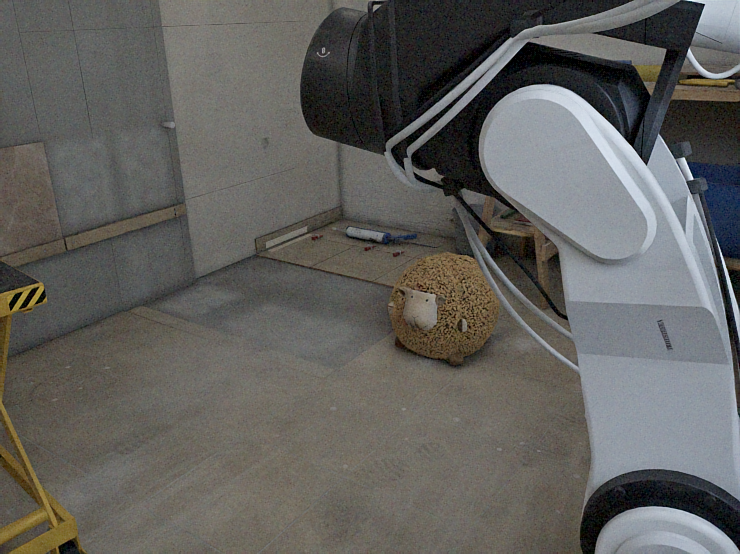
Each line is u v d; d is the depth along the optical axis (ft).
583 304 1.637
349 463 5.439
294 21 10.091
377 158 11.127
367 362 7.008
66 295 7.772
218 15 8.908
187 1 8.470
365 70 1.702
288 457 5.536
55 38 7.121
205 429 5.950
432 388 6.485
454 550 4.531
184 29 8.510
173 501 5.072
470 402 6.235
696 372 1.662
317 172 11.182
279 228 10.664
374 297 8.691
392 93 1.694
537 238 7.860
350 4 10.509
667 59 1.515
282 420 6.047
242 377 6.793
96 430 5.986
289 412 6.166
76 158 7.564
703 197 1.909
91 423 6.093
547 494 5.022
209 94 9.027
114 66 7.739
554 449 5.532
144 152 8.281
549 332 7.534
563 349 7.148
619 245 1.520
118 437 5.875
